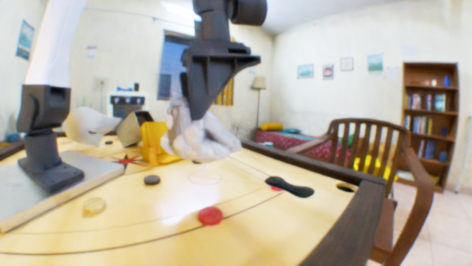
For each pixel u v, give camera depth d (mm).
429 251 383
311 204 203
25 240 52
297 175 315
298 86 3094
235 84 3092
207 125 202
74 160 230
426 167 1219
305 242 131
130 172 267
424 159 1142
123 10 1676
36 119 127
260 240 138
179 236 135
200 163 360
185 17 2277
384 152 597
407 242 219
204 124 200
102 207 144
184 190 233
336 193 229
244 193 238
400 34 1394
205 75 186
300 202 211
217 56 175
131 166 296
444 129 961
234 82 3072
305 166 350
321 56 2605
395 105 1634
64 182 142
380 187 196
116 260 87
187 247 122
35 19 806
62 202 126
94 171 208
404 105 1427
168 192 220
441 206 704
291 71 3209
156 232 135
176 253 113
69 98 188
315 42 2667
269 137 2763
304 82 2970
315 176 308
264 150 463
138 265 90
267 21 2946
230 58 189
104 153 348
